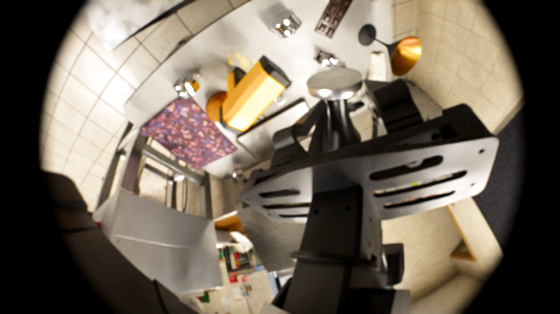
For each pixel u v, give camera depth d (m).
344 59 0.477
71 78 0.605
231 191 0.787
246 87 0.284
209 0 0.706
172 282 0.338
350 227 0.060
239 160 0.712
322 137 0.150
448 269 1.639
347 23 0.385
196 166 0.648
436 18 0.829
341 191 0.075
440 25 0.834
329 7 0.339
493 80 0.619
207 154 0.618
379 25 0.401
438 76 1.155
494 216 0.843
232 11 0.301
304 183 0.082
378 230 0.079
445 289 1.406
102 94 0.810
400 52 0.354
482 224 1.029
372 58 0.486
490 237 0.907
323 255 0.050
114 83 0.808
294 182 0.084
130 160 0.413
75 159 1.035
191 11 0.717
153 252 0.344
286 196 0.097
